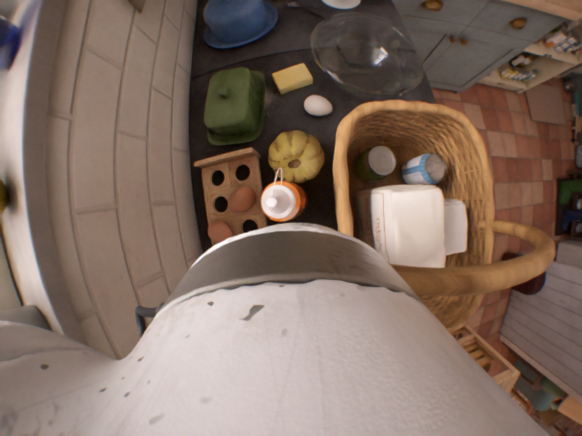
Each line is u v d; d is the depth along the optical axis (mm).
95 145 162
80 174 144
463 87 881
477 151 202
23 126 68
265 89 374
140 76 220
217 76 310
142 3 156
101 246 175
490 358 652
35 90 70
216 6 252
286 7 326
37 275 85
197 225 433
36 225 85
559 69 491
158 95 279
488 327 1251
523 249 1104
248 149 334
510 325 1096
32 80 65
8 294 93
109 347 149
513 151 1005
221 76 309
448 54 602
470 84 819
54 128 103
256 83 353
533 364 766
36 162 83
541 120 868
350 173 375
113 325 167
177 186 365
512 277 77
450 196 306
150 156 280
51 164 106
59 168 115
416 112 204
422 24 457
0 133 75
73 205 136
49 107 92
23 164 73
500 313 1215
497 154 1043
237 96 313
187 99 386
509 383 463
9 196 81
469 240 260
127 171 227
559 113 802
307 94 367
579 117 729
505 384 466
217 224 357
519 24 284
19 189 75
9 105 67
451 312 267
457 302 270
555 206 976
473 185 234
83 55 112
